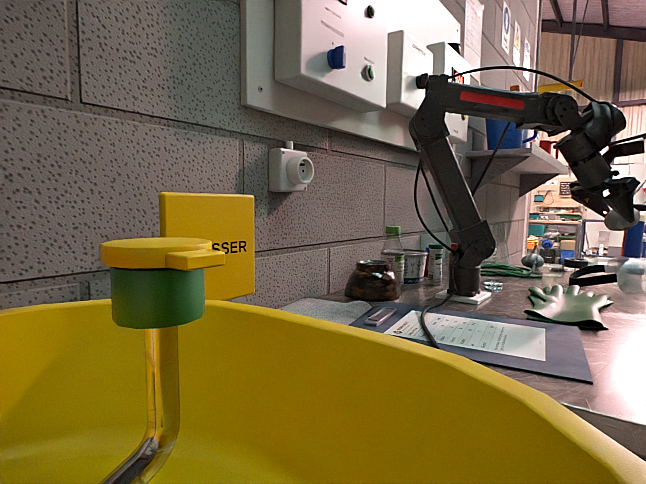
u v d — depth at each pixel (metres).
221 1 0.615
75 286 0.476
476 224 0.796
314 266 0.849
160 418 0.147
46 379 0.222
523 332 0.603
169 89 0.556
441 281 0.968
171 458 0.205
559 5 10.806
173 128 0.565
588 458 0.103
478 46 1.630
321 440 0.187
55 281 0.459
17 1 0.412
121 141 0.508
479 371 0.152
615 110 0.757
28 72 0.424
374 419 0.173
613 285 0.987
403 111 1.037
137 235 0.533
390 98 0.966
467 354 0.513
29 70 0.425
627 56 11.081
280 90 0.708
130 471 0.140
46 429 0.214
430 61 1.073
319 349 0.202
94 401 0.227
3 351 0.216
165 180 0.560
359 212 0.979
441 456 0.145
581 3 10.358
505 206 2.190
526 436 0.123
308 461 0.187
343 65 0.707
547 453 0.114
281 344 0.216
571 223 7.671
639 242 1.428
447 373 0.159
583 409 0.384
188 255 0.126
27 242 0.434
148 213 0.544
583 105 11.644
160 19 0.538
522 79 2.321
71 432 0.217
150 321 0.134
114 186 0.505
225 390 0.224
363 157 0.977
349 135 0.921
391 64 0.958
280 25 0.674
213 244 0.361
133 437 0.218
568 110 0.755
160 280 0.133
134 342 0.242
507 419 0.132
